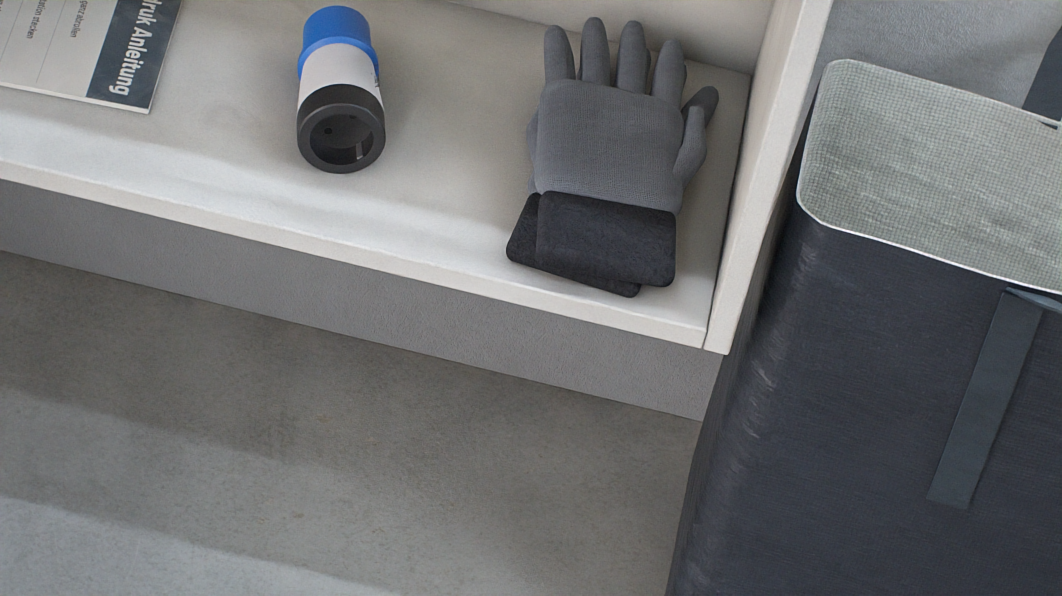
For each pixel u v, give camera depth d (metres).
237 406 2.220
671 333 1.888
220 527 2.127
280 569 2.108
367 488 2.182
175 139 1.927
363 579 2.115
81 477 2.138
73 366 2.219
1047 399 1.890
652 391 2.284
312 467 2.187
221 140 1.935
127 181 1.889
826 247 1.851
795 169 1.920
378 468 2.199
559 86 1.965
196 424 2.198
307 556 2.122
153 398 2.210
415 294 2.261
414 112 1.991
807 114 1.984
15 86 1.936
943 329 1.870
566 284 1.891
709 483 1.994
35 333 2.238
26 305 2.258
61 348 2.231
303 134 1.908
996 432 1.906
